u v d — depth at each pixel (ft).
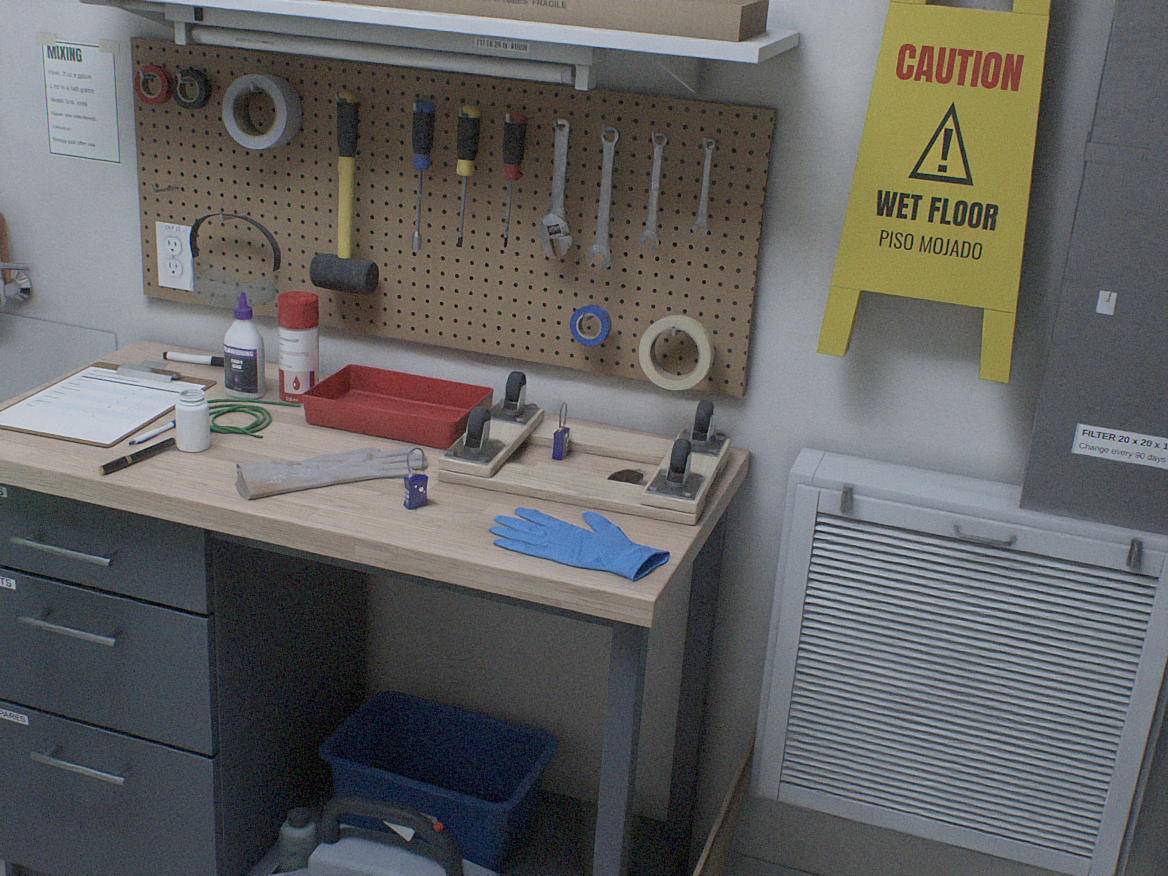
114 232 8.159
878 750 7.188
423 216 7.402
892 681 7.043
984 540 6.528
